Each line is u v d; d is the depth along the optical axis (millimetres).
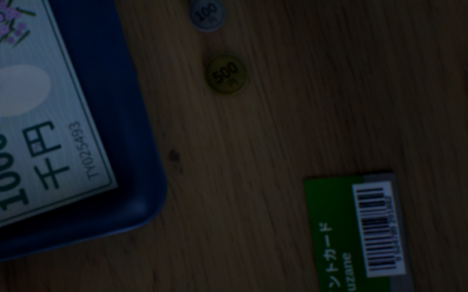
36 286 726
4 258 711
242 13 768
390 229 735
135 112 741
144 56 760
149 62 760
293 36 764
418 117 753
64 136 743
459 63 761
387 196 740
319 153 747
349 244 733
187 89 756
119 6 768
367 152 747
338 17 768
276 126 751
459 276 730
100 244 732
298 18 767
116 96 751
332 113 753
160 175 726
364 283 727
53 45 757
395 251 732
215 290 726
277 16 768
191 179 742
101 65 757
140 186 737
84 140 743
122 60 746
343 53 762
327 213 737
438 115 753
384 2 770
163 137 748
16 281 726
